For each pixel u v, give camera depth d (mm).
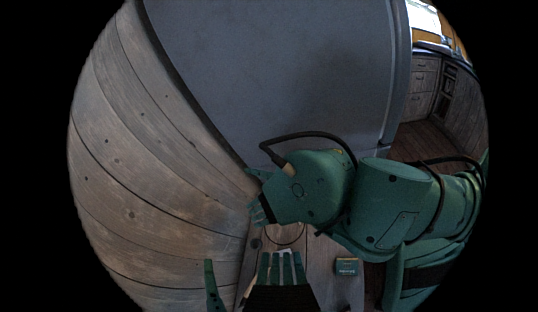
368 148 351
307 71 218
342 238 93
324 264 278
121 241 74
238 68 224
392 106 233
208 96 277
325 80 225
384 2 80
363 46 160
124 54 100
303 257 317
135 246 97
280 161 114
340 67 200
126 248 76
